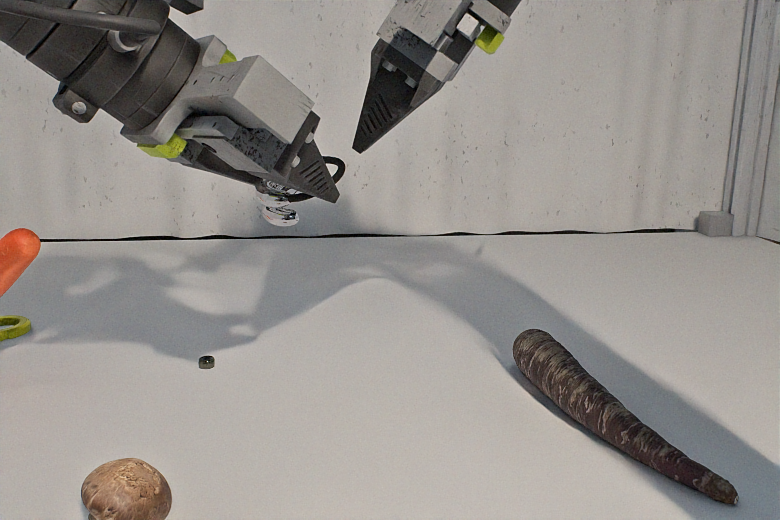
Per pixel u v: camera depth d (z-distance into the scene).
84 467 0.423
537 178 1.103
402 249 1.001
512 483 0.406
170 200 1.075
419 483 0.406
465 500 0.390
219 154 0.330
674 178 1.131
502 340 0.638
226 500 0.390
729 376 0.558
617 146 1.091
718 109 1.091
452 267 0.900
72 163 1.043
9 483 0.406
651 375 0.560
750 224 1.086
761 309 0.728
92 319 0.696
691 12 1.058
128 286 0.812
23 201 1.054
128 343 0.630
